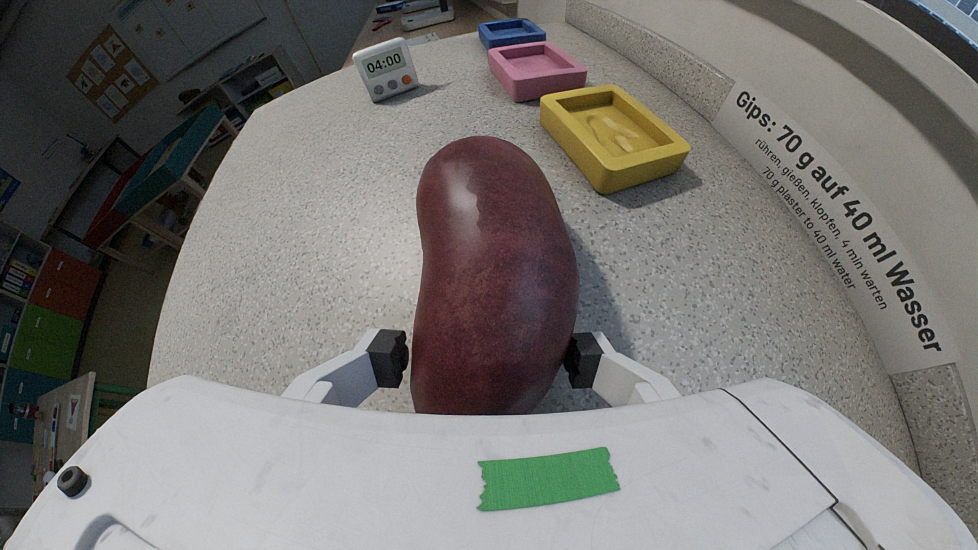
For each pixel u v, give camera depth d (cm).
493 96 25.2
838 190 12.3
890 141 8.2
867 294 11.5
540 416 5.2
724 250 15.5
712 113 21.6
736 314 13.5
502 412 7.5
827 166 12.6
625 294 14.6
